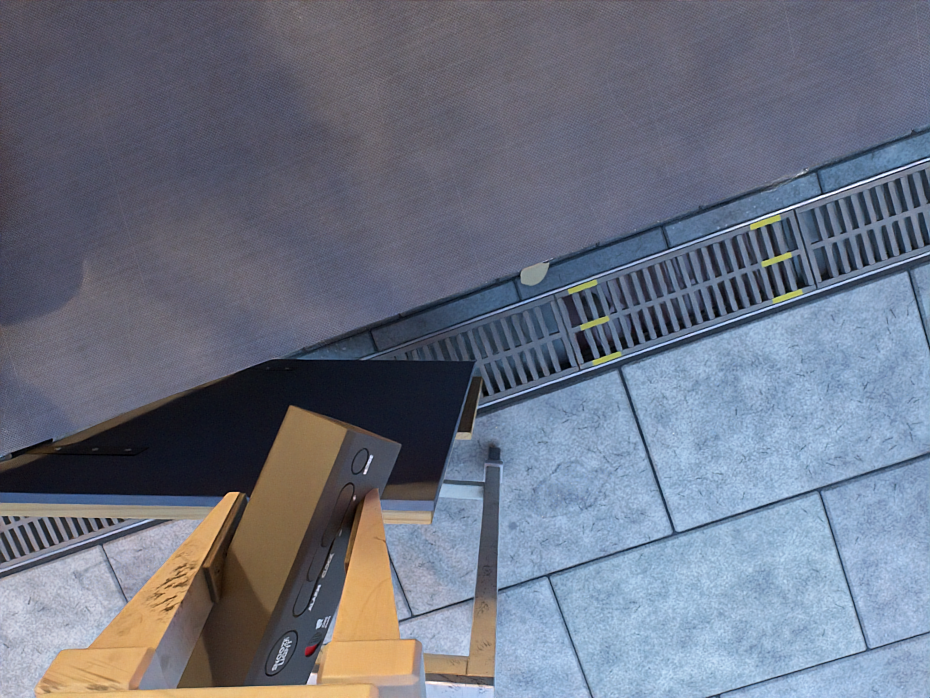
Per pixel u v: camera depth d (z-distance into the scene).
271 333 0.447
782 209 1.299
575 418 1.366
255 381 1.061
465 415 0.953
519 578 1.420
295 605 0.184
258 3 0.417
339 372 1.146
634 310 1.330
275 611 0.177
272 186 0.433
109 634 0.154
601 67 0.415
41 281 0.448
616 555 1.408
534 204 0.428
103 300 0.448
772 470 1.365
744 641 1.420
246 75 0.424
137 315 0.448
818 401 1.341
